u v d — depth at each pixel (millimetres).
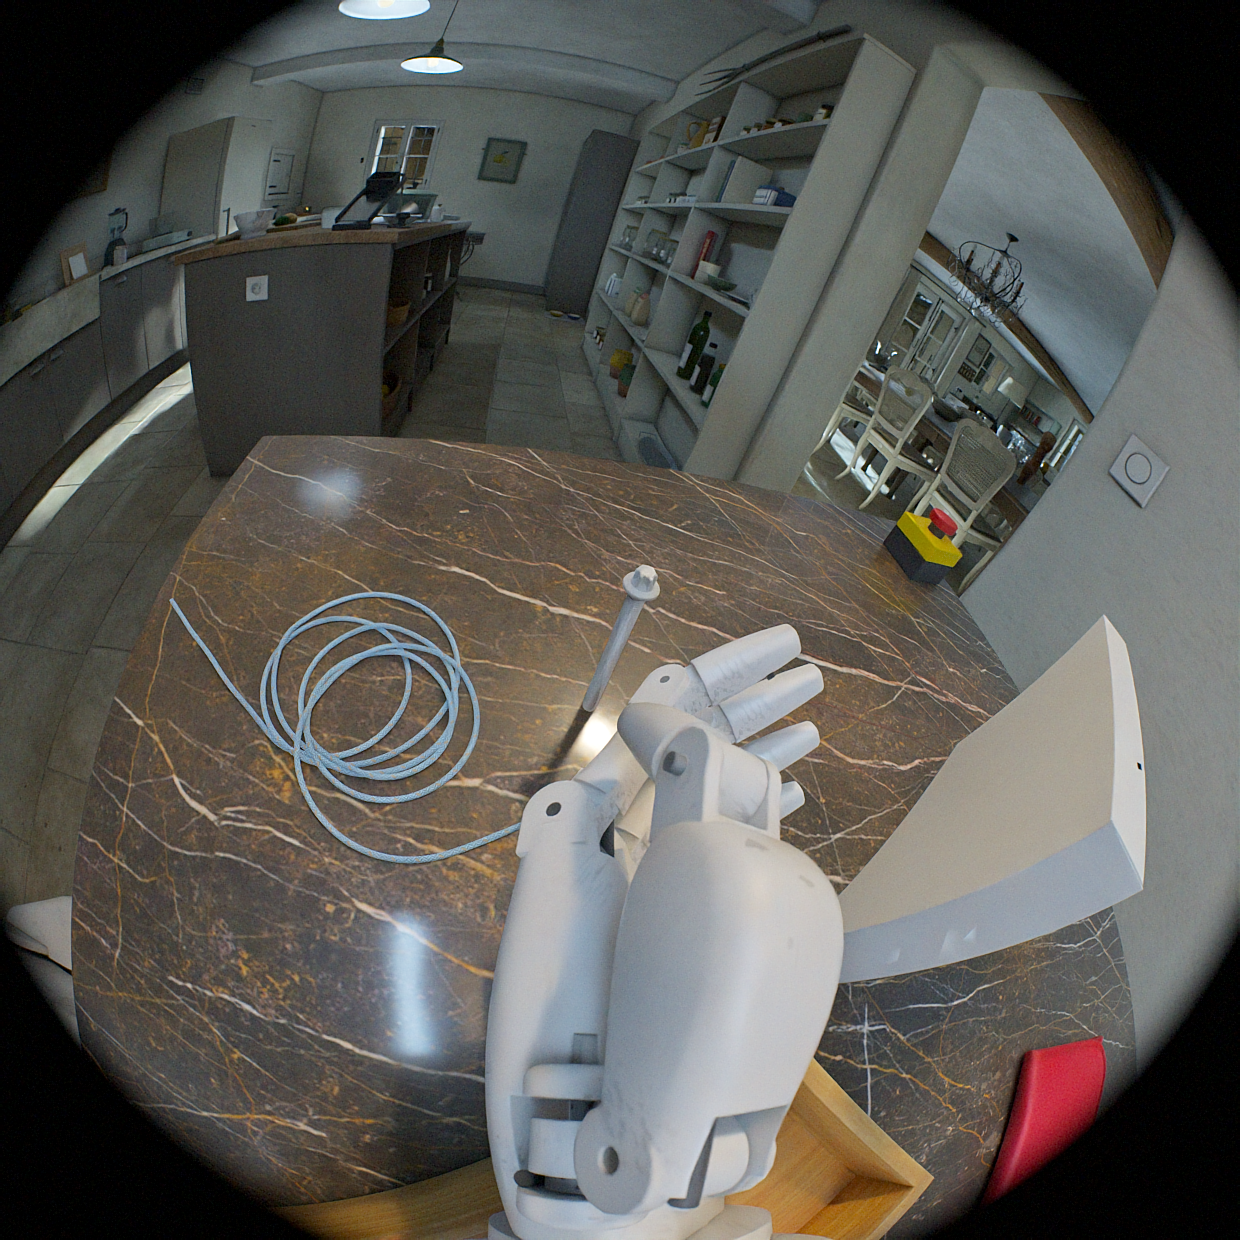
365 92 2075
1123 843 60
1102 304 1449
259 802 156
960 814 175
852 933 148
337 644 226
